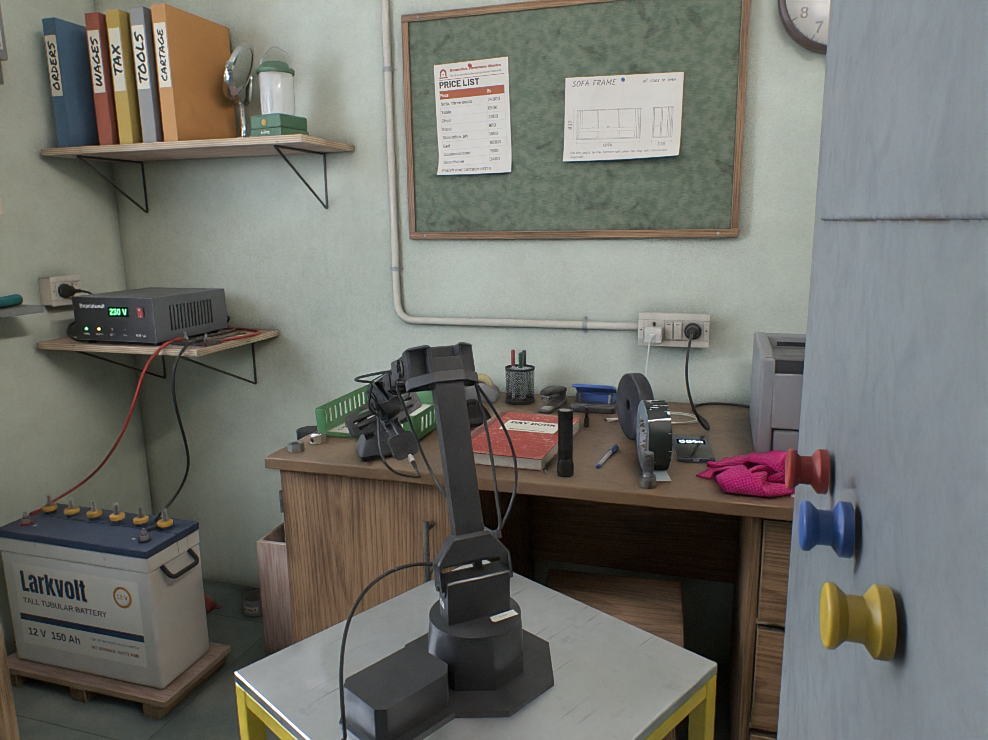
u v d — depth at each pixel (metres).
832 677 0.320
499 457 1.441
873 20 0.287
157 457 2.517
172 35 1.894
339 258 2.156
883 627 0.208
